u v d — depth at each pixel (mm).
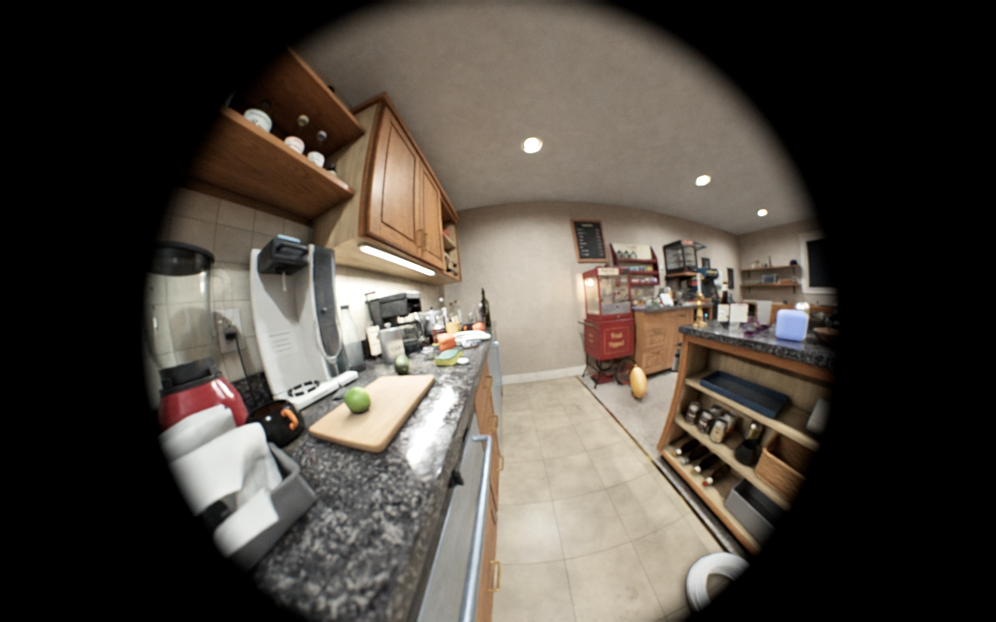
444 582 92
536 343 2235
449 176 1320
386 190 494
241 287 200
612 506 529
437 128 740
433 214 1013
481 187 1582
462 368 523
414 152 663
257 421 118
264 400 239
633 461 750
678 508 342
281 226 295
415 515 102
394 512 102
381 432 208
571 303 2127
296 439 168
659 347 1537
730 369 420
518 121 740
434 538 122
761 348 195
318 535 55
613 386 1737
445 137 837
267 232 252
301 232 379
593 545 373
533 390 2049
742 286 1674
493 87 473
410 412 286
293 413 181
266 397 247
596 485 690
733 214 1021
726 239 1590
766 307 1066
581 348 2202
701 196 1033
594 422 1255
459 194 1665
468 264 2145
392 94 404
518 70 363
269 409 169
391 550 65
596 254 1989
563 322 2170
